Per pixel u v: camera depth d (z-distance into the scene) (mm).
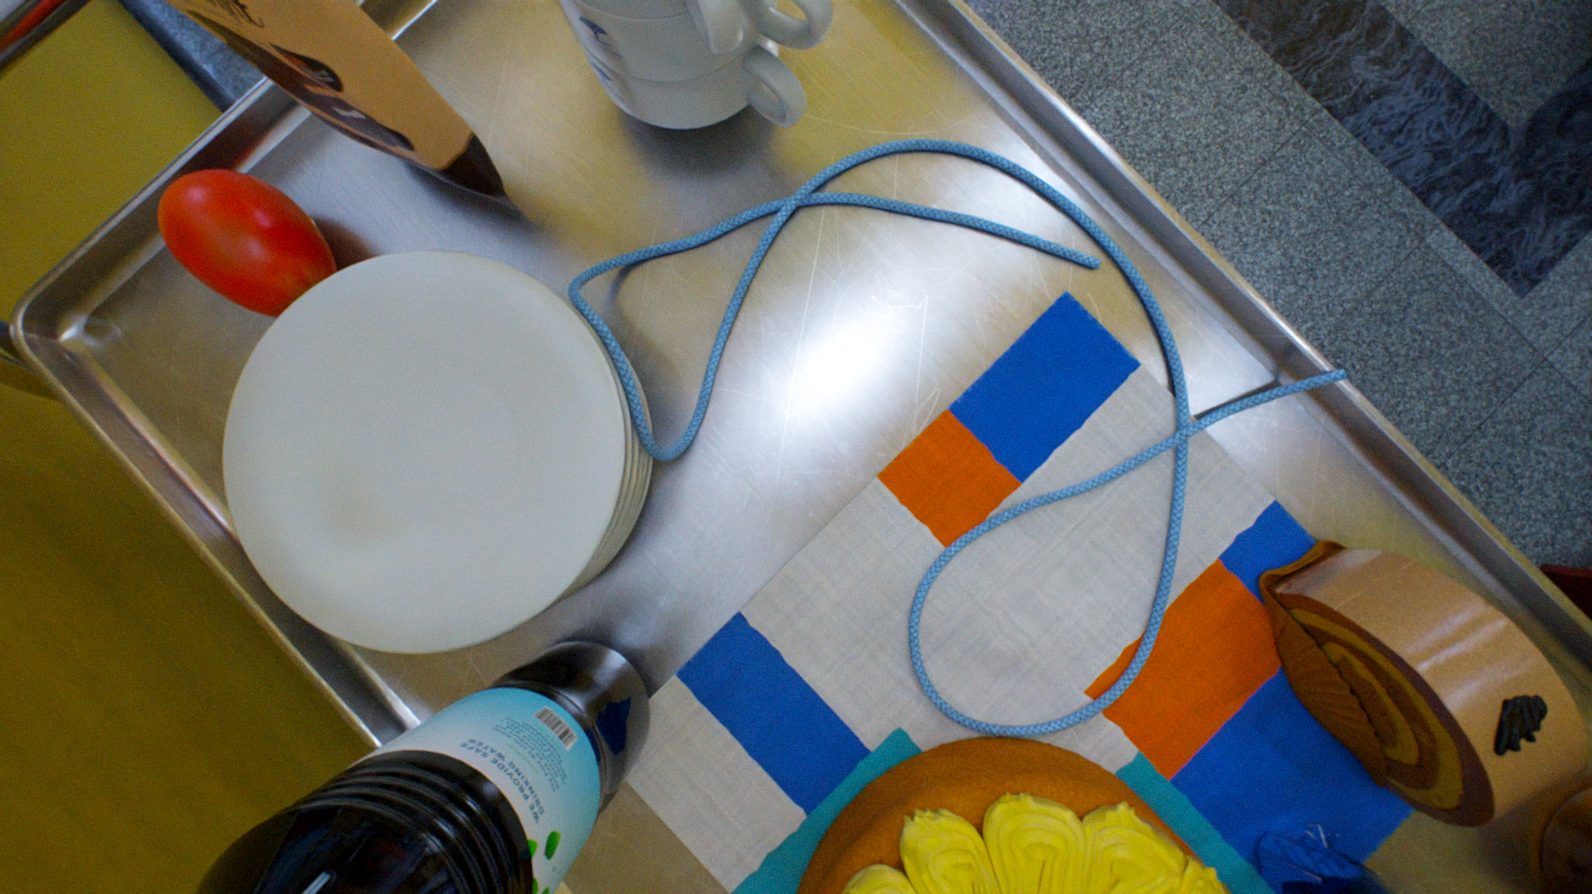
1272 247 1191
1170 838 245
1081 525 294
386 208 304
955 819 241
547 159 306
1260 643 291
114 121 744
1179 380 294
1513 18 1215
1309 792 285
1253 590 292
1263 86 1209
